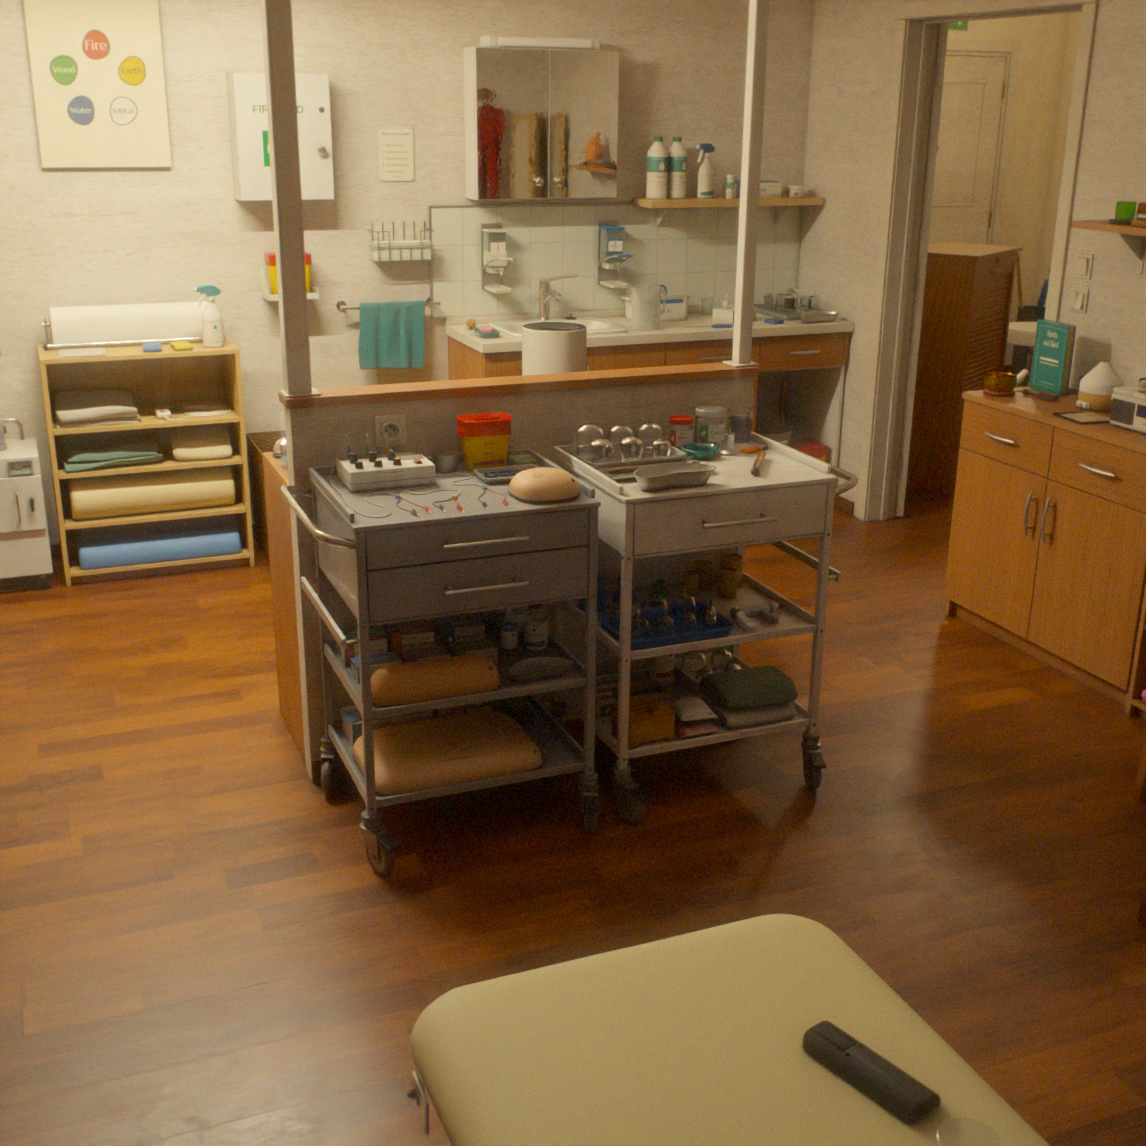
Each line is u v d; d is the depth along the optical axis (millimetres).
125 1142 2389
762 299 6293
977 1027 2714
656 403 3714
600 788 3648
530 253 5797
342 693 3620
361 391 3409
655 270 6042
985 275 6251
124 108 5010
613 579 3832
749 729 3559
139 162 5085
